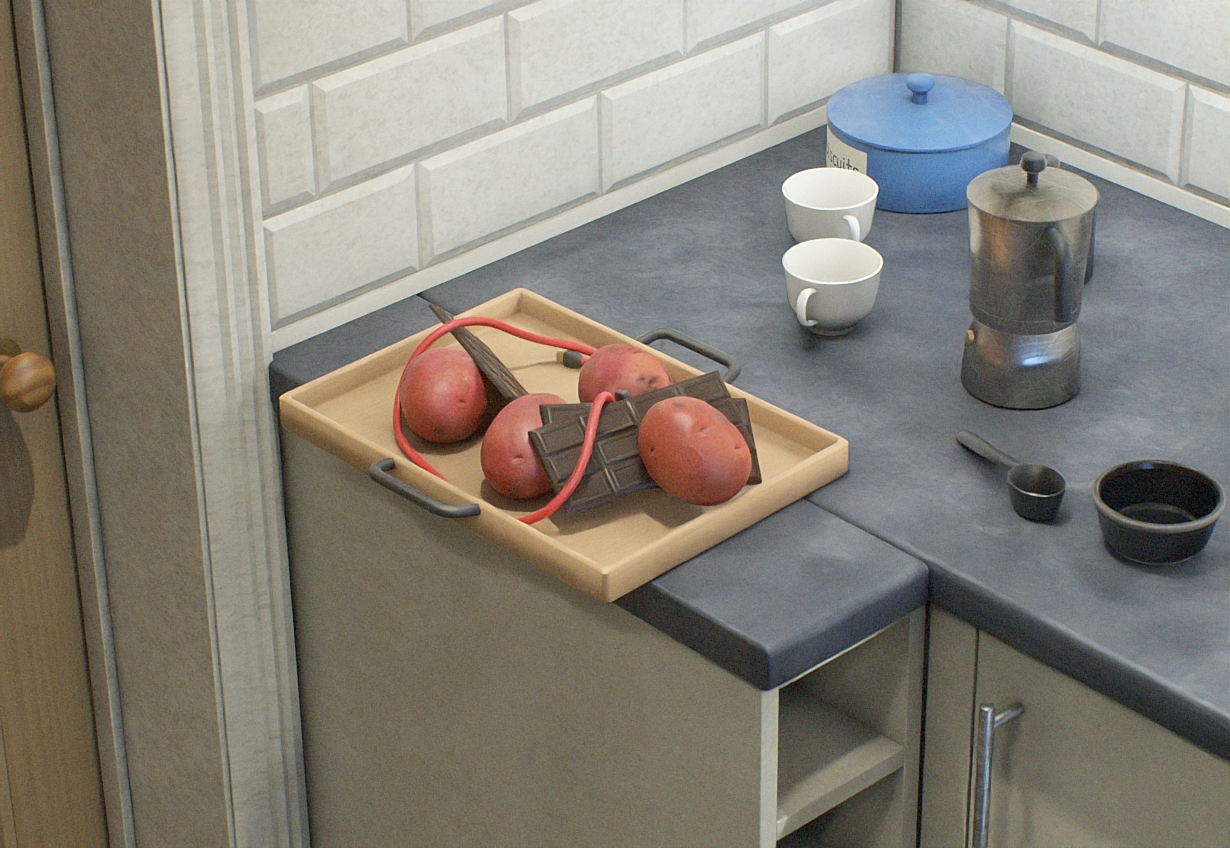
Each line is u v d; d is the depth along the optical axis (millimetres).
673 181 2967
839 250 2740
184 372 2655
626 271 2822
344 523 2705
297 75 2608
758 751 2374
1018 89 3021
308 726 2877
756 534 2438
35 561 2871
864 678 2510
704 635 2353
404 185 2735
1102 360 2671
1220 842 2301
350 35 2630
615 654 2470
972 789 2491
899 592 2384
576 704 2536
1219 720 2229
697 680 2401
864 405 2609
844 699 2539
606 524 2438
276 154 2623
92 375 2778
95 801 3032
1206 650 2294
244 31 2534
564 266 2832
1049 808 2430
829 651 2350
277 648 2823
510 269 2828
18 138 2686
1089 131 2972
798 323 2734
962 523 2449
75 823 3024
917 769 2526
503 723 2628
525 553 2402
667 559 2386
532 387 2625
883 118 2923
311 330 2719
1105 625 2324
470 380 2528
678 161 2970
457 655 2644
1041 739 2408
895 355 2682
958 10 3045
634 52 2871
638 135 2915
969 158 2896
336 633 2781
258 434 2710
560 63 2811
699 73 2942
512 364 2660
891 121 2917
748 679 2331
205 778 2887
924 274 2811
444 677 2672
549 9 2779
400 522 2637
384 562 2679
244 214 2609
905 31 3108
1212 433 2563
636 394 2500
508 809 2669
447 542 2594
